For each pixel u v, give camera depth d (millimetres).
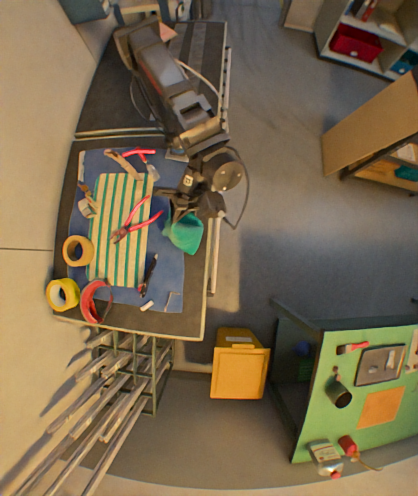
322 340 667
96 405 657
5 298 461
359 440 642
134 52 271
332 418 649
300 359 1267
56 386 652
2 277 452
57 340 698
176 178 682
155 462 638
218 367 1042
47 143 572
